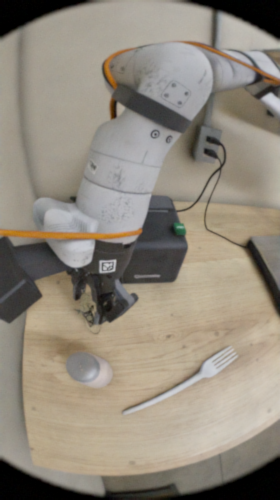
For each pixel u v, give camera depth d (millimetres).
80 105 337
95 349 271
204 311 332
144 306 337
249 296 355
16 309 118
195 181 559
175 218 339
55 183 497
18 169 372
